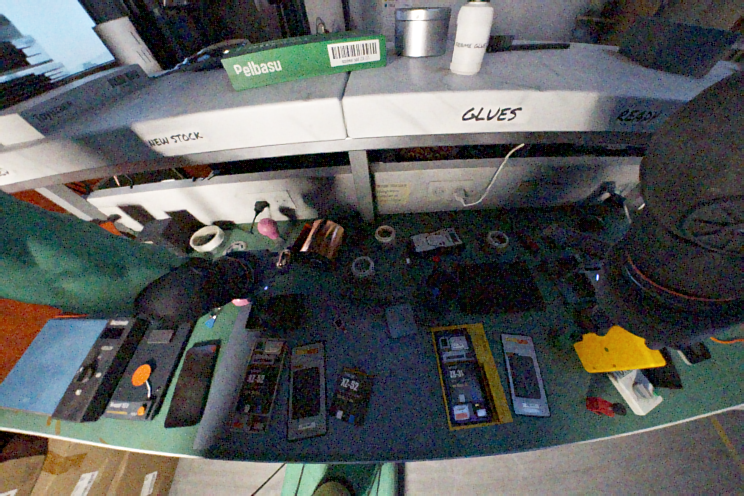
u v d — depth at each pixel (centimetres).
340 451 30.8
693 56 19.3
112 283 14.3
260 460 30.4
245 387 36.1
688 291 9.0
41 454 46.7
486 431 31.6
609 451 76.1
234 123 16.8
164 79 27.5
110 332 39.6
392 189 54.2
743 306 9.3
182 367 38.3
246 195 53.3
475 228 58.1
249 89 19.0
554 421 31.6
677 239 8.2
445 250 51.1
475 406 33.1
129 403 33.9
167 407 34.7
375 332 41.9
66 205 47.3
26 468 42.7
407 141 20.2
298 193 54.1
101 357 36.5
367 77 19.0
